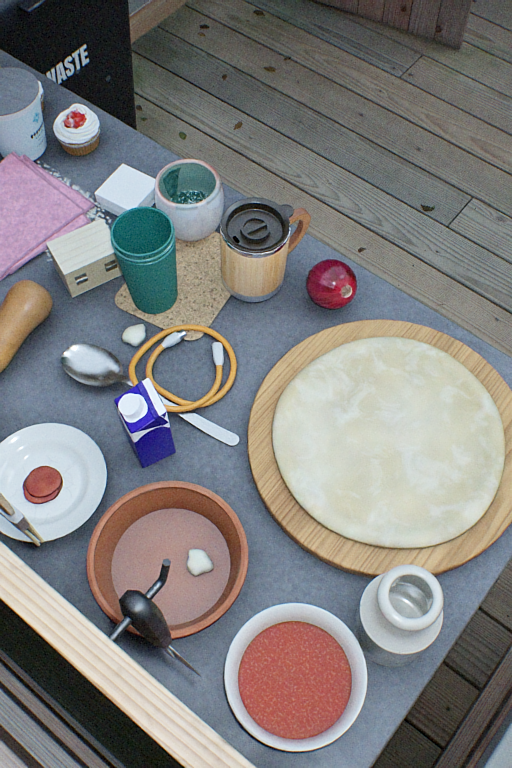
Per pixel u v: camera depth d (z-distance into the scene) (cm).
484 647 170.1
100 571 85.0
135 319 103.9
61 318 104.1
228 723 80.0
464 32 257.0
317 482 90.3
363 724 79.8
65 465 93.3
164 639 55.5
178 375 99.8
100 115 122.4
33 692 152.1
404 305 104.5
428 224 226.7
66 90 125.2
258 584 86.9
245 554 84.2
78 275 102.8
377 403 95.2
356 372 97.2
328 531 87.9
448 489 89.7
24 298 99.0
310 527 88.1
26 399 98.4
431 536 86.5
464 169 236.9
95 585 82.8
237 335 102.5
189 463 94.0
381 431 93.4
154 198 112.8
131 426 85.5
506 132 244.6
